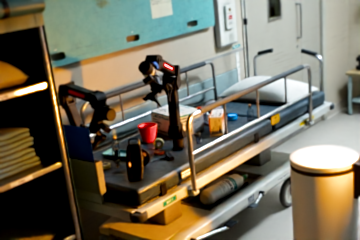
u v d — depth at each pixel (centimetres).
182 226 314.9
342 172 280.5
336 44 587.3
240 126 341.0
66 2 308.8
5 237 269.8
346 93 624.2
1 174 239.8
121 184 271.0
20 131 244.7
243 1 419.8
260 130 339.3
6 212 295.1
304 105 379.0
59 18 306.5
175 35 381.8
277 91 377.6
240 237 366.7
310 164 283.7
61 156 253.4
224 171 309.5
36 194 281.0
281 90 377.4
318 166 280.8
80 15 317.3
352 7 593.9
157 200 271.5
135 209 264.2
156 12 364.6
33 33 241.1
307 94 365.7
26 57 249.6
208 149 306.8
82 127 262.5
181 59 396.7
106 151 315.2
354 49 607.3
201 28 402.6
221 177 387.3
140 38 356.2
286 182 394.6
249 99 391.0
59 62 309.9
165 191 276.7
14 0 218.4
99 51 331.2
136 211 262.6
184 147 314.1
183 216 326.9
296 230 303.5
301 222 297.3
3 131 244.3
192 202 352.9
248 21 458.8
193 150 307.7
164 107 349.6
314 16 545.5
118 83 352.5
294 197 297.8
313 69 559.4
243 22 425.1
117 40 341.2
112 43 338.4
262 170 382.3
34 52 244.9
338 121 580.1
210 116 327.2
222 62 434.9
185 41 397.4
